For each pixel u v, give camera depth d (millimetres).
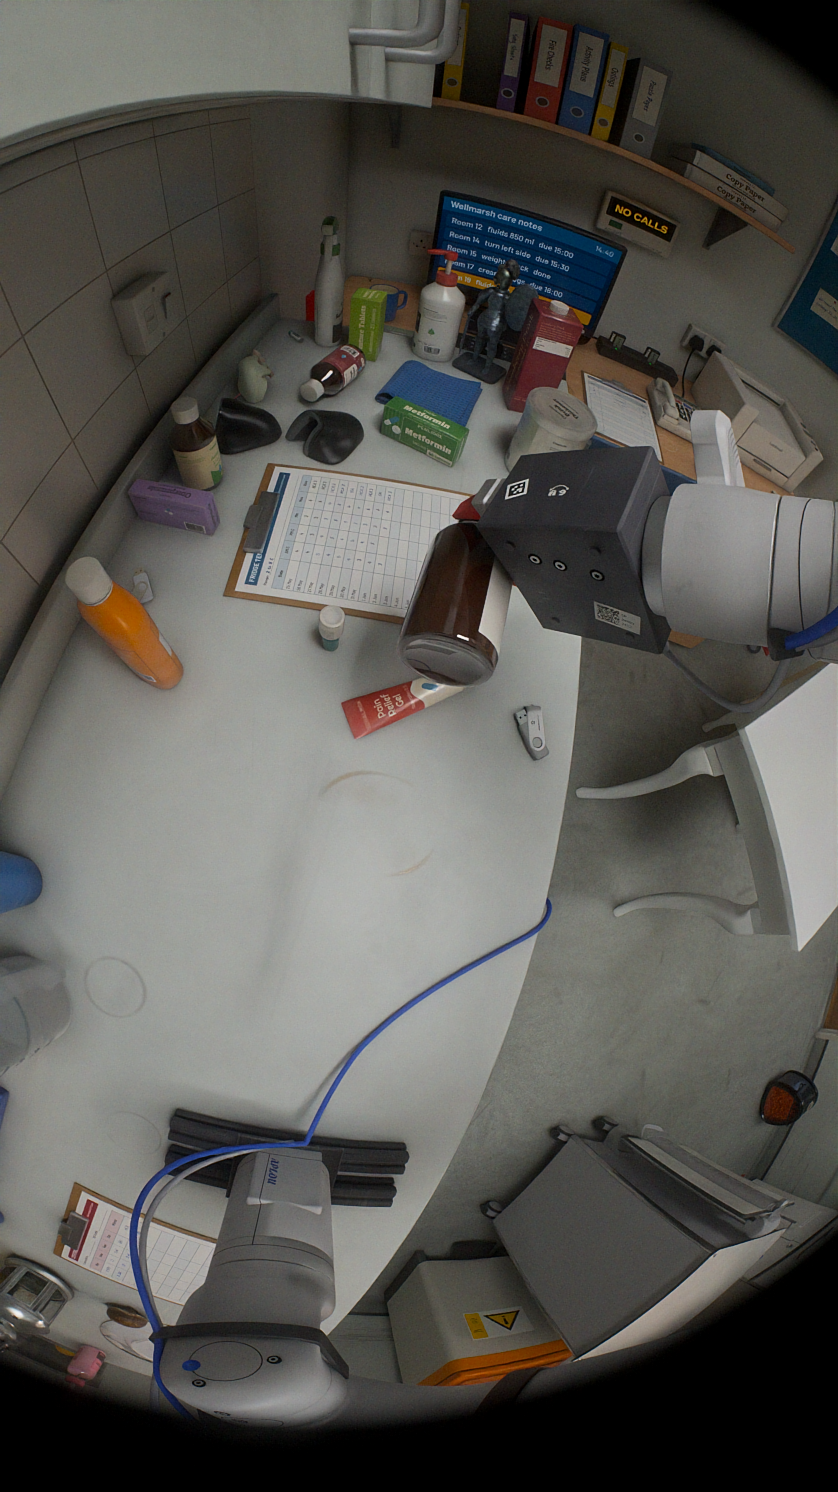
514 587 554
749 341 846
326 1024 371
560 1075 957
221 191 465
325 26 55
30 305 305
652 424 948
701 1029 948
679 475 800
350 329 686
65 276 323
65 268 317
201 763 472
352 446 632
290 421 667
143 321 437
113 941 398
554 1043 1008
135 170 305
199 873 429
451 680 284
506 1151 849
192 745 479
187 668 512
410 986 385
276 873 431
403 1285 519
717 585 146
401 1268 612
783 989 939
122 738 480
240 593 544
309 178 695
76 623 529
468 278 966
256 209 587
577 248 750
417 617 259
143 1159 290
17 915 400
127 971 386
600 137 427
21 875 375
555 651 521
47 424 406
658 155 476
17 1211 212
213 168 415
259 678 508
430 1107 328
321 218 864
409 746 480
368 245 1116
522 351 600
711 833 1239
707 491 152
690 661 1494
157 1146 300
